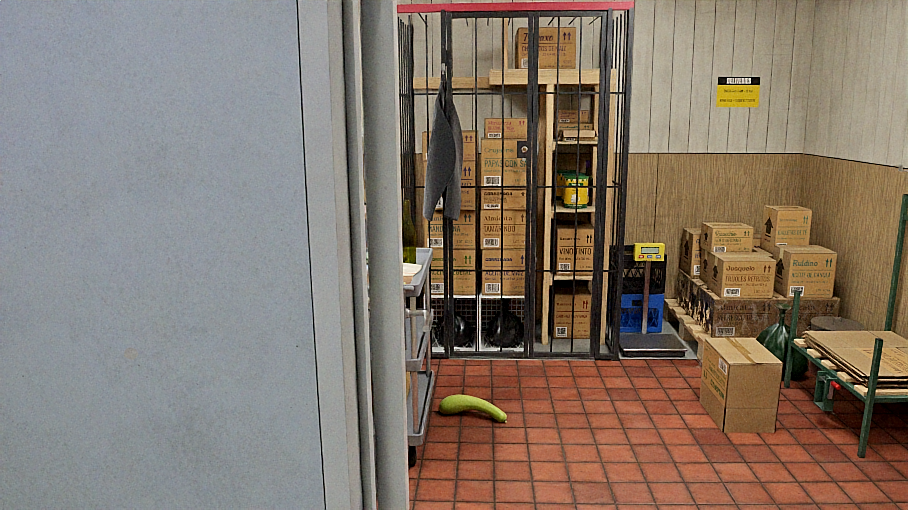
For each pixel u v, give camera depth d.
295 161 0.661
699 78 4.488
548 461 2.874
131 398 0.730
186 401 0.727
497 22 4.485
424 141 3.915
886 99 3.552
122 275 0.699
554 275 4.274
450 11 3.635
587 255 4.230
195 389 0.723
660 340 4.194
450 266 3.950
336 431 0.724
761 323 3.947
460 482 2.715
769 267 3.880
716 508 2.495
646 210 4.706
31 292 0.709
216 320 0.703
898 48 3.434
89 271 0.700
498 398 3.517
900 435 3.006
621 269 3.895
